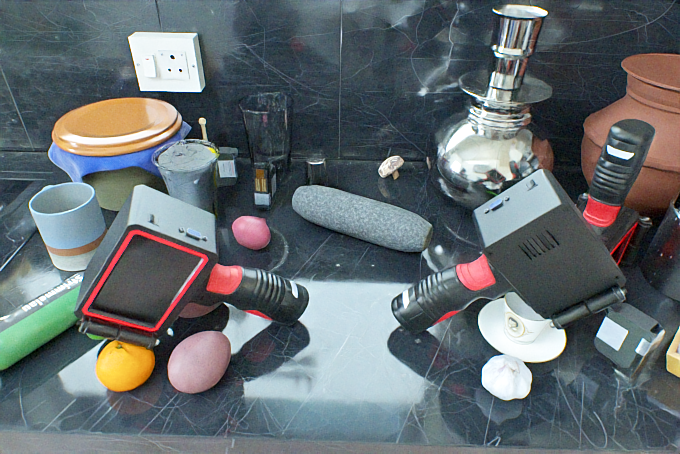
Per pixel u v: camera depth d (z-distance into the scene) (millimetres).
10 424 501
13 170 917
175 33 835
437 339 601
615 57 843
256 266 706
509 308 569
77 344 587
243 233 702
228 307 640
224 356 527
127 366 513
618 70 856
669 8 794
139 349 528
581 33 821
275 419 511
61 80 892
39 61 873
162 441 500
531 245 490
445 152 758
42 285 668
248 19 821
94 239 684
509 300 602
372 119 922
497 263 505
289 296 579
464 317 632
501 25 672
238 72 875
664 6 793
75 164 730
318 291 667
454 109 906
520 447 491
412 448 495
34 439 504
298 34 834
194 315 604
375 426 506
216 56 859
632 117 726
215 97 904
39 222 645
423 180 911
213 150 739
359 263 715
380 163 961
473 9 803
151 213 474
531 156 725
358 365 568
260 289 559
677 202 630
